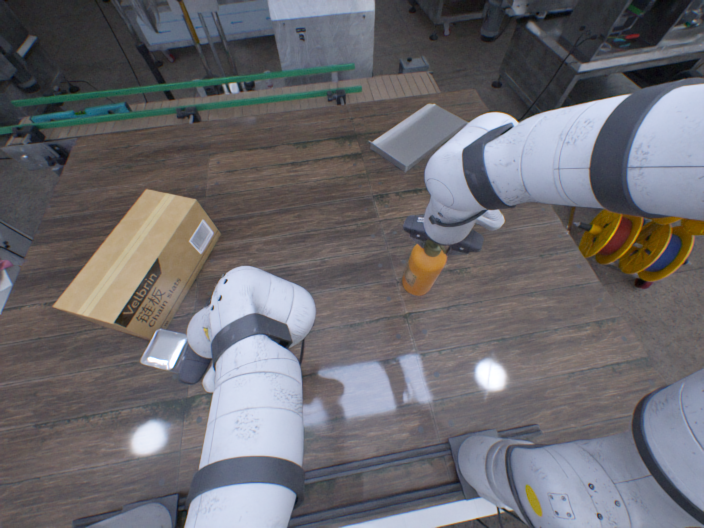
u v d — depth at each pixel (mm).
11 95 2124
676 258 1362
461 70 2779
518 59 2322
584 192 188
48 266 852
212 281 818
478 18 3281
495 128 274
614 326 735
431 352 712
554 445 355
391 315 760
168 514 548
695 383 186
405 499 563
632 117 154
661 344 1511
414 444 621
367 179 996
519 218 904
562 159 190
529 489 335
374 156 1050
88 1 3698
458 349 715
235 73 1435
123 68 2910
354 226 901
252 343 236
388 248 860
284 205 947
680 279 1686
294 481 181
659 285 1671
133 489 592
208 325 344
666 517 261
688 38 1944
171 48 3084
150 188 995
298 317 295
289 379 229
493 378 681
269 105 1362
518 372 686
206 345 371
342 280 812
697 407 177
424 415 647
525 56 2250
